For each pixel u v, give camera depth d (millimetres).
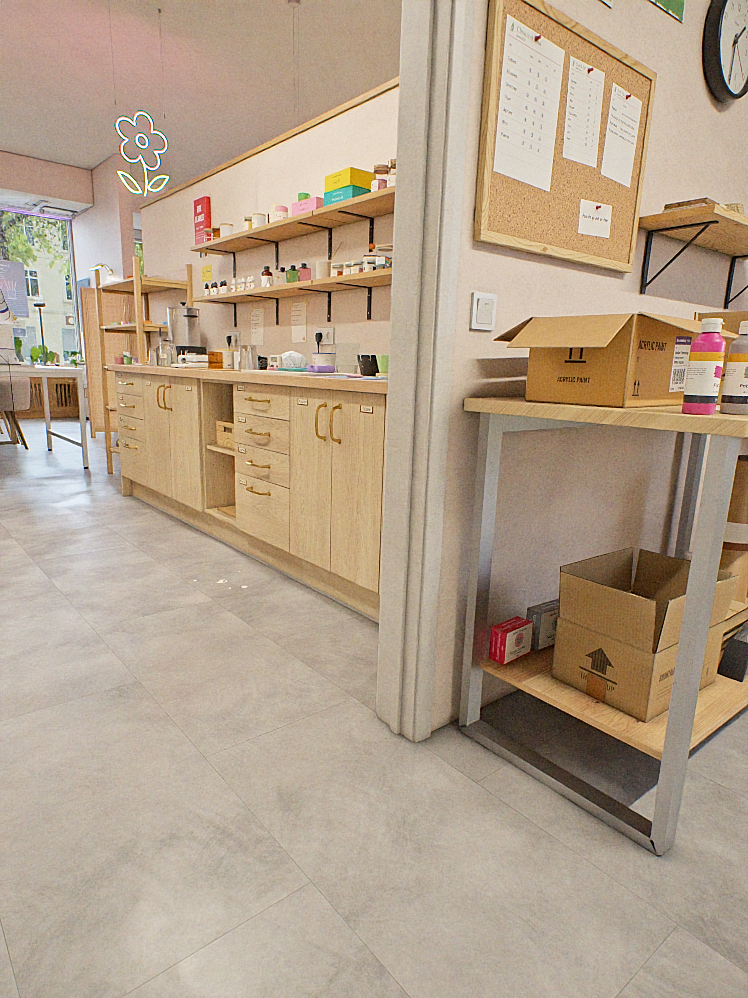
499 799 1397
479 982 985
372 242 2857
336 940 1048
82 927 1060
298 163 3234
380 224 2807
